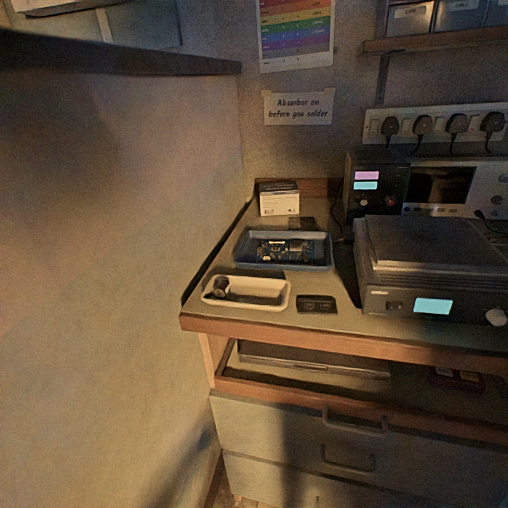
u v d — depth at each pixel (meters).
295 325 0.467
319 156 0.904
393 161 0.669
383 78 0.737
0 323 0.265
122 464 0.449
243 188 0.997
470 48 0.699
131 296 0.445
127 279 0.433
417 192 0.726
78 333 0.351
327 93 0.814
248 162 0.968
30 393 0.297
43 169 0.296
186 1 0.789
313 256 0.628
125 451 0.454
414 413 0.494
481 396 0.527
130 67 0.383
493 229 0.686
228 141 0.823
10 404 0.278
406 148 0.836
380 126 0.792
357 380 0.572
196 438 0.728
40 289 0.301
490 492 0.544
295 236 0.711
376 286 0.431
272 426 0.611
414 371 0.580
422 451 0.532
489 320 0.409
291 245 0.669
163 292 0.534
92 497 0.391
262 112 0.881
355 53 0.756
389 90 0.778
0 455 0.272
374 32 0.727
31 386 0.297
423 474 0.567
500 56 0.693
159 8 0.795
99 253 0.376
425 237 0.519
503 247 0.613
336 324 0.461
